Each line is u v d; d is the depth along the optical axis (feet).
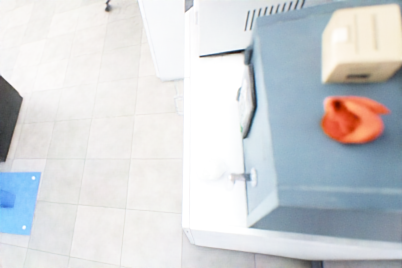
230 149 2.286
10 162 6.753
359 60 1.134
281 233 1.903
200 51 2.672
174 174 4.866
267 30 1.542
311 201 1.137
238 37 2.433
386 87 1.187
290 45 1.449
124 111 5.895
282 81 1.390
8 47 8.978
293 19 1.503
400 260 1.992
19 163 6.606
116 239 4.838
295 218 1.398
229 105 2.445
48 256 5.270
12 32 9.264
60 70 7.355
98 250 4.896
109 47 6.905
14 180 6.400
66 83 7.042
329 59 1.254
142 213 4.828
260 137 1.541
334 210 1.124
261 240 2.221
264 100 1.406
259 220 1.613
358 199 1.076
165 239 4.485
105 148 5.720
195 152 2.406
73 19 8.057
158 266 4.363
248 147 1.934
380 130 1.073
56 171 6.025
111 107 6.092
